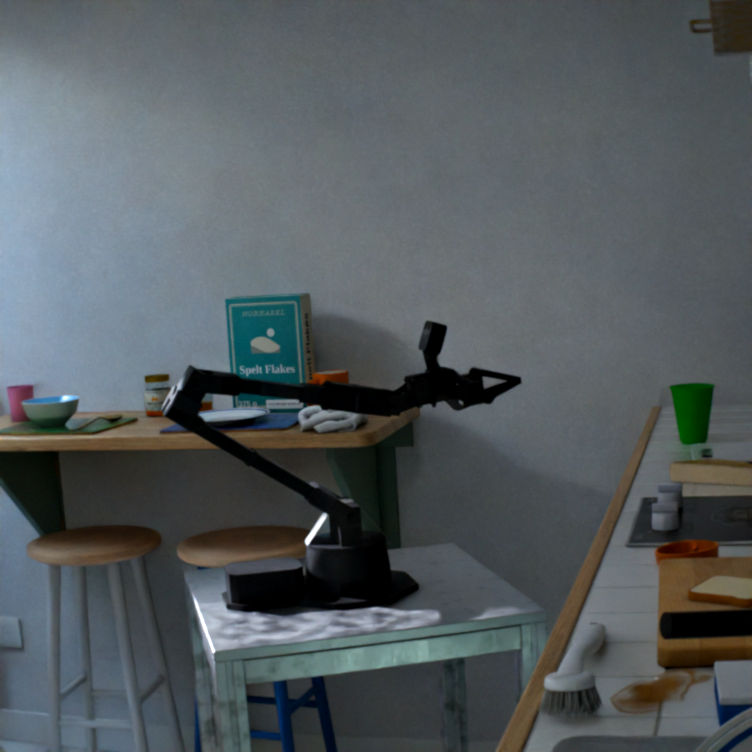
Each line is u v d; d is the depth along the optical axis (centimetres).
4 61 322.3
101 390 325.3
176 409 191.6
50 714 297.7
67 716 339.7
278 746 322.6
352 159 300.0
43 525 322.8
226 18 304.3
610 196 284.6
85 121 317.8
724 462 197.2
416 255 298.6
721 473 194.0
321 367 308.3
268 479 315.5
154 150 313.5
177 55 308.9
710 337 282.2
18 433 291.0
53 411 293.6
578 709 101.8
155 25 309.5
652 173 281.4
